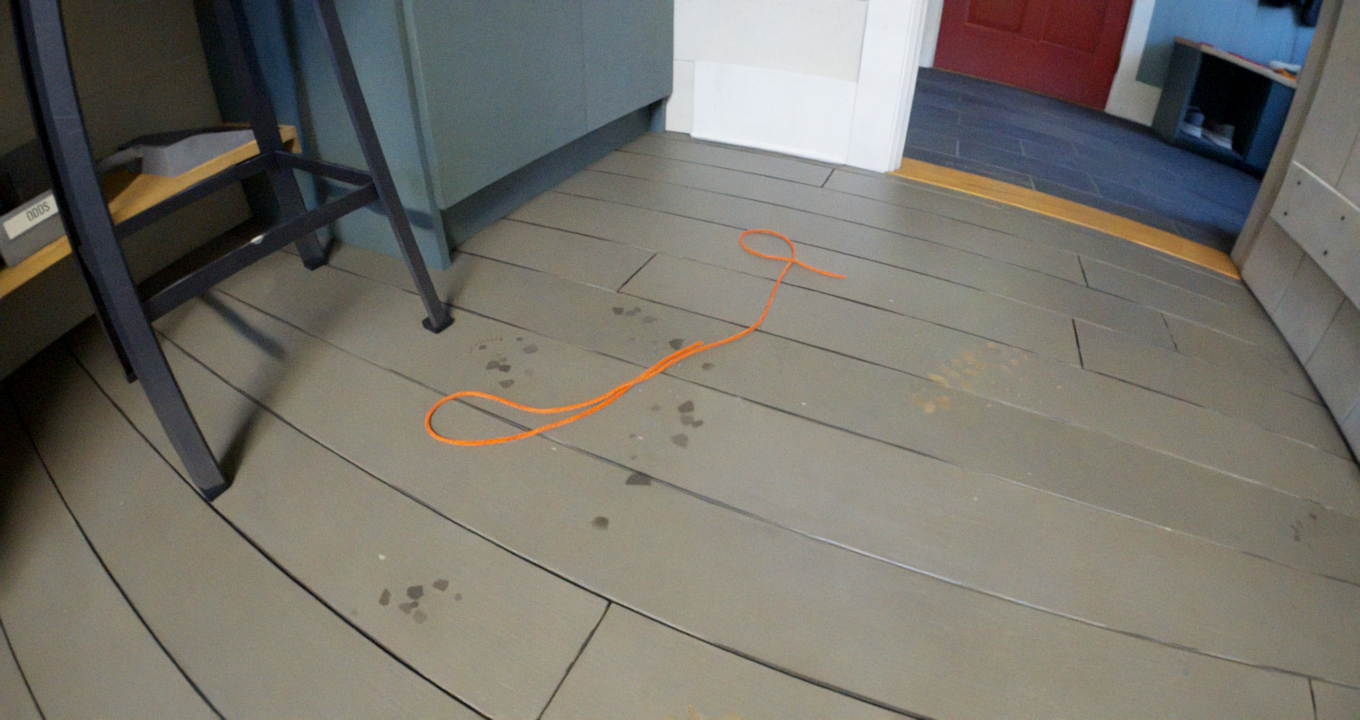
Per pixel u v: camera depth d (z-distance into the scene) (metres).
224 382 0.648
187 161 0.684
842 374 0.682
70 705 0.303
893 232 0.994
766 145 1.302
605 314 0.772
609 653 0.416
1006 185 1.227
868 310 0.791
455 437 0.591
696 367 0.688
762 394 0.653
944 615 0.436
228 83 0.847
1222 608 0.404
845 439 0.598
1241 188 1.555
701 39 1.245
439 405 0.627
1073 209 1.147
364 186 0.586
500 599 0.449
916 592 0.455
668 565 0.481
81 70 0.627
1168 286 0.897
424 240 0.842
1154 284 0.899
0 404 0.583
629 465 0.568
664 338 0.732
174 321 0.759
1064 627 0.416
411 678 0.388
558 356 0.700
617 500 0.535
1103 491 0.531
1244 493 0.511
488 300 0.797
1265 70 1.476
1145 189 1.349
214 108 0.898
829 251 0.924
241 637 0.393
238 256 0.481
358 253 0.915
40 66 0.267
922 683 0.391
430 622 0.427
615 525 0.513
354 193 0.577
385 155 0.773
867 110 1.166
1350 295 0.573
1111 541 0.481
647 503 0.533
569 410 0.627
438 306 0.723
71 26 0.579
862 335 0.744
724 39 1.223
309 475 0.539
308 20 0.683
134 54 0.707
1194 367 0.702
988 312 0.797
